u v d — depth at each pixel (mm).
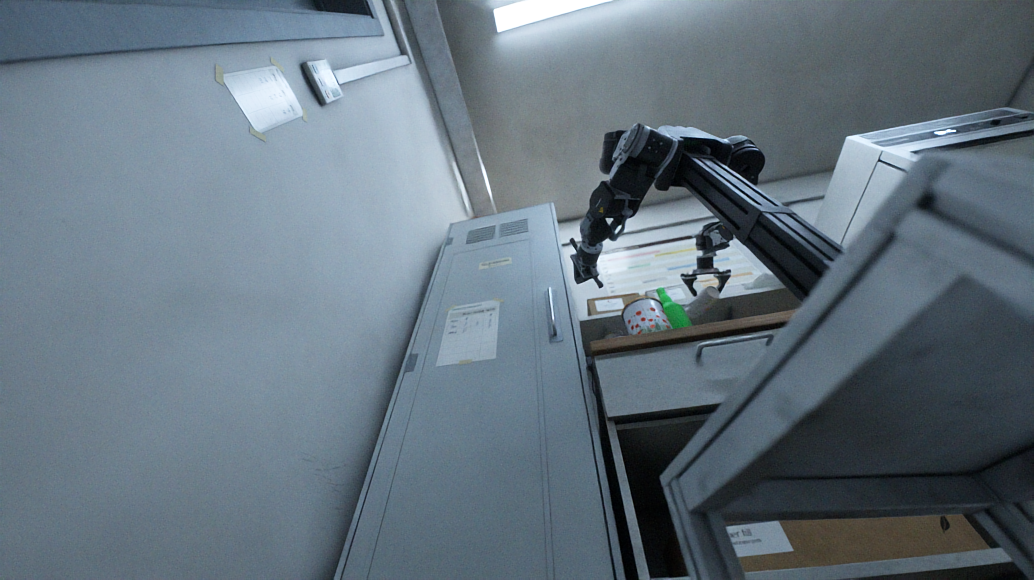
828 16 1798
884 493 364
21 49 353
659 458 802
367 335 988
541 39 1918
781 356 234
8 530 301
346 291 925
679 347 800
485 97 2127
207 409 516
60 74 394
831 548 510
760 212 502
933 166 146
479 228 1617
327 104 969
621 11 1823
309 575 638
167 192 507
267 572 557
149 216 478
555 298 1091
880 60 1924
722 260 1912
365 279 1027
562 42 1927
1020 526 336
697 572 323
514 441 749
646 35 1894
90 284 399
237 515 529
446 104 1999
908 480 375
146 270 464
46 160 373
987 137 1156
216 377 539
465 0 1801
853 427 301
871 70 1961
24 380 331
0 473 303
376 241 1128
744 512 349
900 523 510
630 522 571
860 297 181
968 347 224
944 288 142
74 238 390
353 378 890
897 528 507
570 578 537
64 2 395
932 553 474
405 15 1790
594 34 1897
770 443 242
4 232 332
